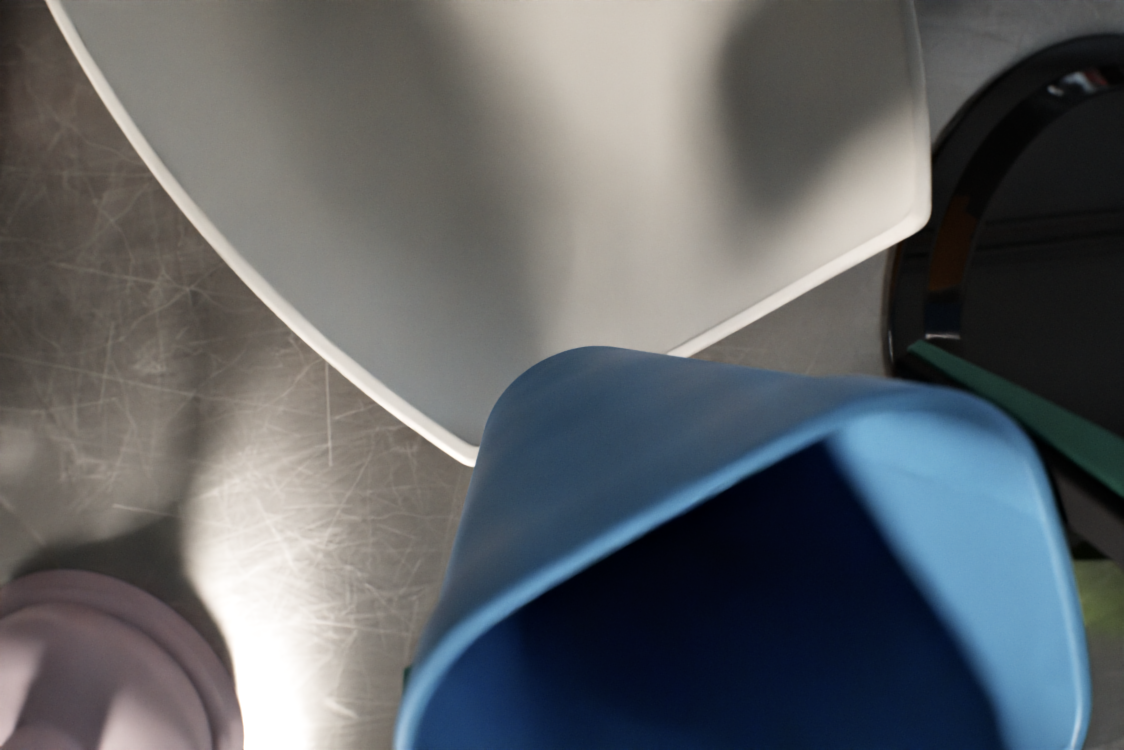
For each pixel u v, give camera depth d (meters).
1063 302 0.229
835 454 0.089
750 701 0.102
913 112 0.162
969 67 0.226
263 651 0.271
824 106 0.180
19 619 0.247
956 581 0.076
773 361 0.247
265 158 0.192
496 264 0.202
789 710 0.097
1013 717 0.072
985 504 0.063
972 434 0.056
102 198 0.237
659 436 0.064
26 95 0.229
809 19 0.178
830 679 0.097
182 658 0.263
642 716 0.107
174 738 0.250
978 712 0.076
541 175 0.209
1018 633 0.068
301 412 0.252
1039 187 0.221
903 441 0.070
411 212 0.204
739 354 0.247
